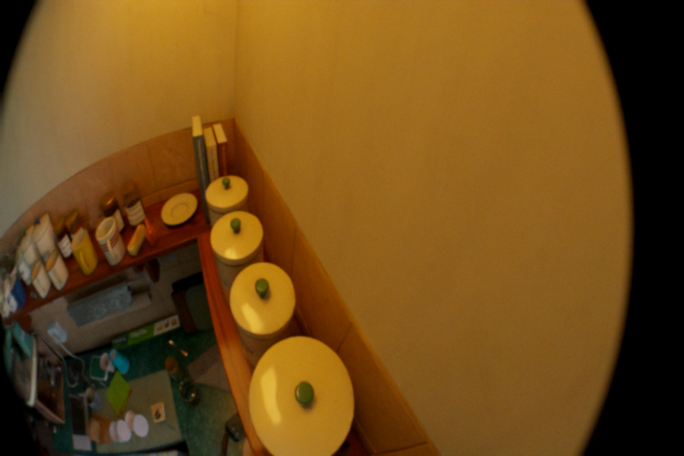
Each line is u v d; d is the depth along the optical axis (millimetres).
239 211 446
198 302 923
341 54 188
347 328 282
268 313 303
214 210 453
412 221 162
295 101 291
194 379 814
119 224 487
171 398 714
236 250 372
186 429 648
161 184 624
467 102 98
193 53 484
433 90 118
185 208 635
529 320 74
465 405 123
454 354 136
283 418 196
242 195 482
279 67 313
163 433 588
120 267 440
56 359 378
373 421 262
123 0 242
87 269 346
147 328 840
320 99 238
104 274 405
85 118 321
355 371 284
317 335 387
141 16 314
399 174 164
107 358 640
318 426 195
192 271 905
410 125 144
